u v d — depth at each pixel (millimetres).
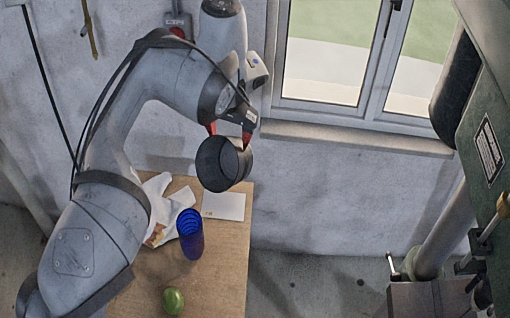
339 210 1682
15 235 1910
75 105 1378
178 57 534
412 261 897
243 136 771
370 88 1274
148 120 1403
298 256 1960
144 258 1056
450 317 741
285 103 1365
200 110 531
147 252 1068
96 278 370
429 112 774
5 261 1796
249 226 1136
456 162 1394
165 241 1079
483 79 536
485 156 525
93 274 367
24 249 1863
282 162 1495
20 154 1646
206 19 532
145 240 1067
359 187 1558
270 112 1387
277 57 1234
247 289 1844
